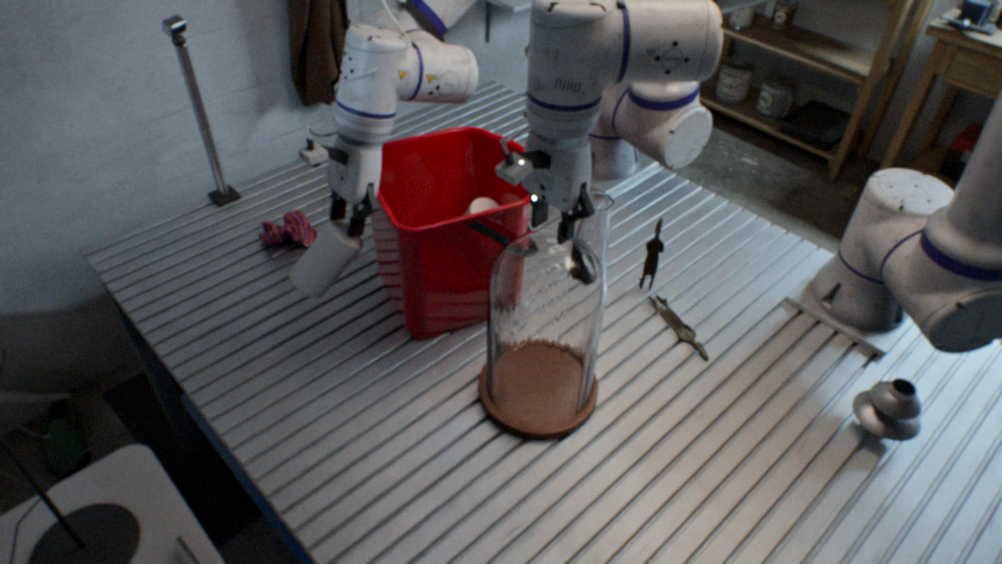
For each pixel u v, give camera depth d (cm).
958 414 130.6
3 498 203.7
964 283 113.3
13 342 211.6
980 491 118.5
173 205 225.2
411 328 139.4
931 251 115.7
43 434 211.2
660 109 153.3
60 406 224.8
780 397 132.7
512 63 301.1
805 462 122.1
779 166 345.0
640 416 128.8
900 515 114.9
